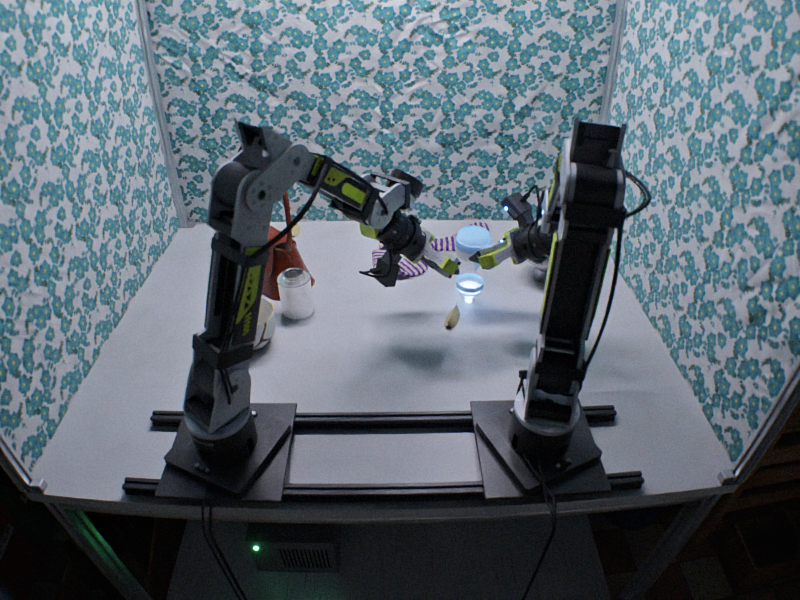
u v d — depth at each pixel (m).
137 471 0.748
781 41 0.591
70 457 0.760
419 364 0.954
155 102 1.176
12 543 1.271
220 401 0.665
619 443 0.800
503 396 0.889
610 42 1.129
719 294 0.802
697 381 0.870
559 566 1.244
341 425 0.825
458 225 1.393
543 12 1.091
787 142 0.611
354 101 1.215
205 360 0.682
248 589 1.192
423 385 0.910
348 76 1.178
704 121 0.815
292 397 0.884
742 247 0.735
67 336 0.852
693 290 0.885
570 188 0.552
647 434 0.813
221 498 0.689
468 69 1.173
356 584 1.214
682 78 0.871
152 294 1.130
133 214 1.108
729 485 0.724
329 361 0.959
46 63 0.745
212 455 0.702
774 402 0.633
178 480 0.710
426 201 1.381
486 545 1.301
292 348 0.987
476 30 1.118
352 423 0.821
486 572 1.239
